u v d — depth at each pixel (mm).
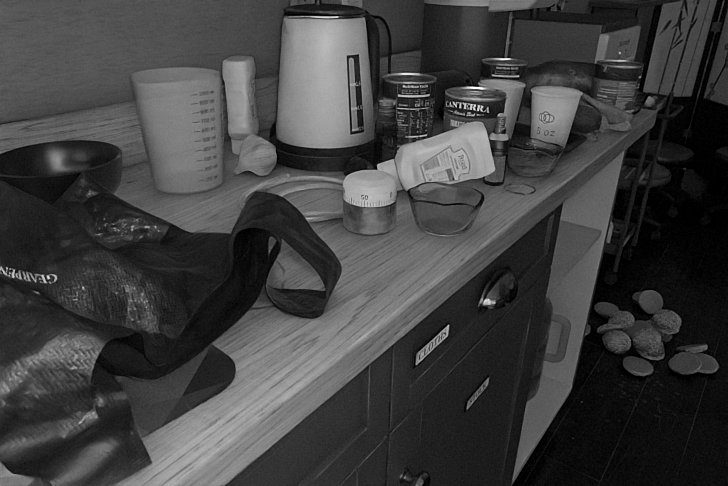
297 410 415
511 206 730
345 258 591
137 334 406
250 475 447
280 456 474
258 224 475
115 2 793
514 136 1025
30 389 339
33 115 747
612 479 1461
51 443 349
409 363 613
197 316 465
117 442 319
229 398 398
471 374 794
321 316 493
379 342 490
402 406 630
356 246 617
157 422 372
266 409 389
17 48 710
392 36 1339
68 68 766
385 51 1333
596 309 2152
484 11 1136
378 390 571
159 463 345
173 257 576
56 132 745
